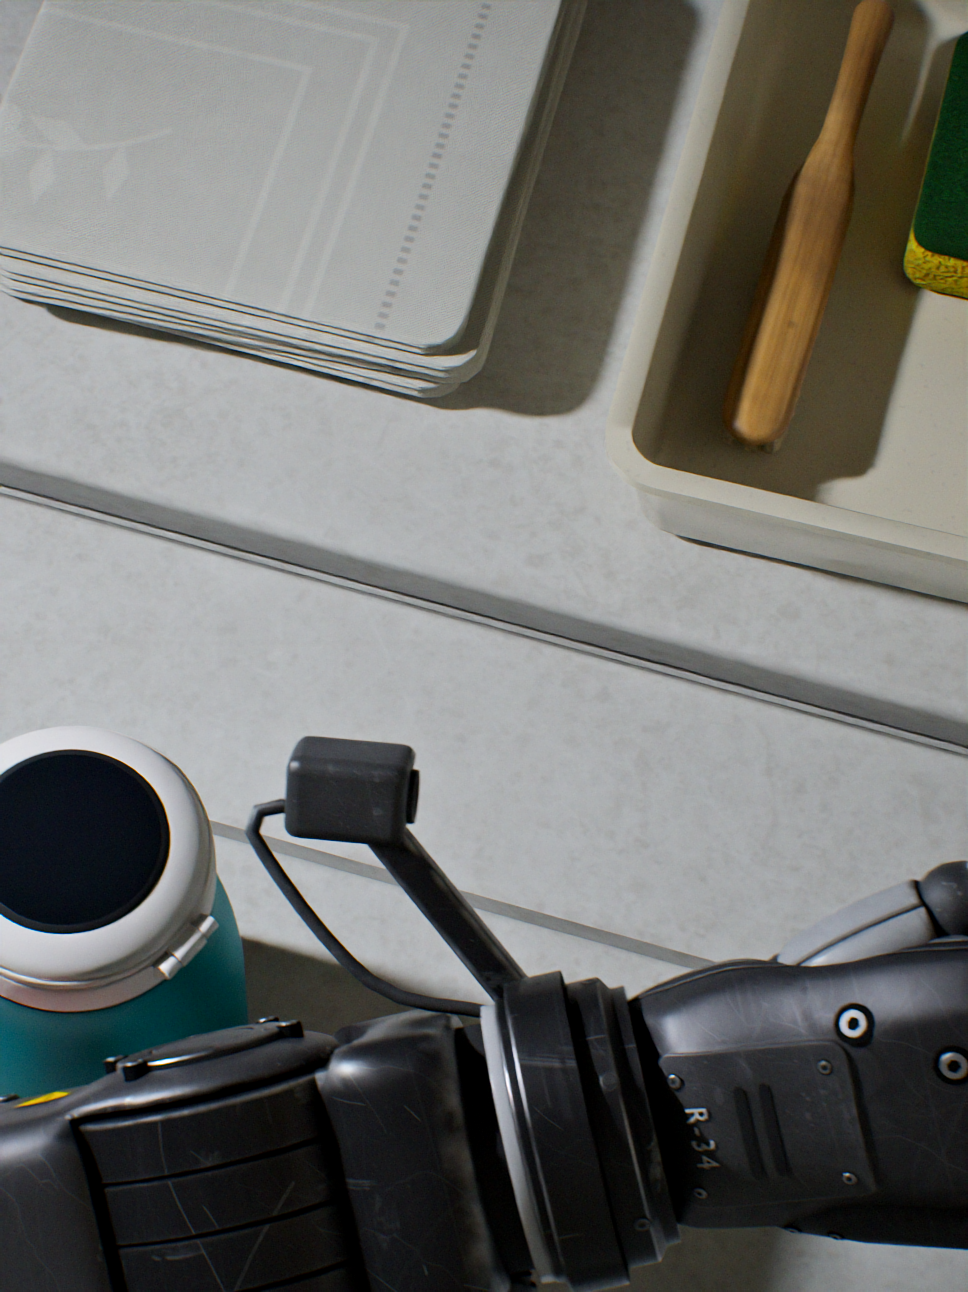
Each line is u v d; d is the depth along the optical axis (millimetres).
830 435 1028
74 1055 835
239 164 1023
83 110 1031
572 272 1055
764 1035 667
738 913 955
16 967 797
